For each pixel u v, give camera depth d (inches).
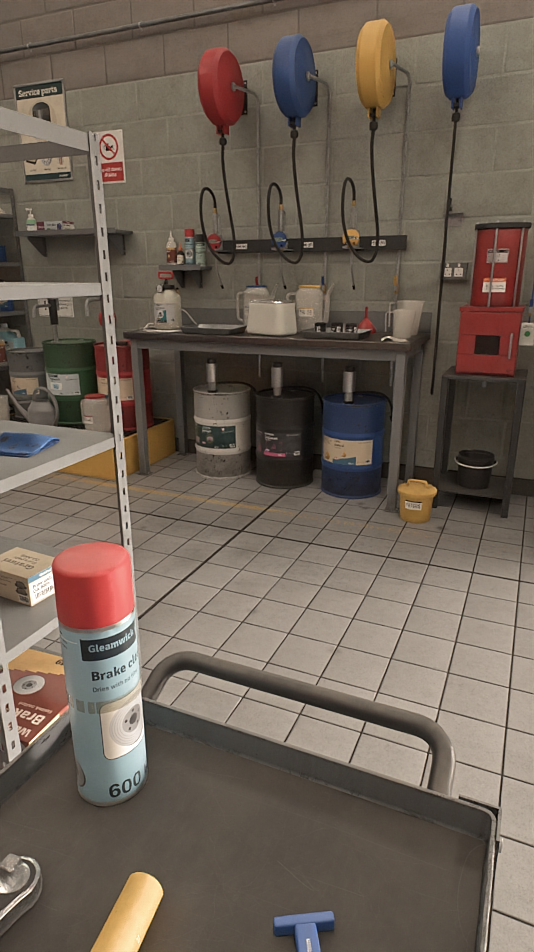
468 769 65.91
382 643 88.08
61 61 162.19
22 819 21.45
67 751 24.44
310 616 95.07
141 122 157.92
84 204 171.89
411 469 152.16
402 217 138.78
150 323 157.73
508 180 128.32
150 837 20.72
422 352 143.00
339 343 128.71
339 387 156.58
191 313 166.77
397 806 21.72
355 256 145.50
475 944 17.45
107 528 128.30
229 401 151.47
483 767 66.16
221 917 18.17
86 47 158.28
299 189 146.39
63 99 164.65
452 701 76.22
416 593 101.77
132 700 21.33
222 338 139.65
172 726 25.35
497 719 73.16
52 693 65.54
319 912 17.87
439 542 120.67
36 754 23.49
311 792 22.44
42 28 161.70
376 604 98.38
